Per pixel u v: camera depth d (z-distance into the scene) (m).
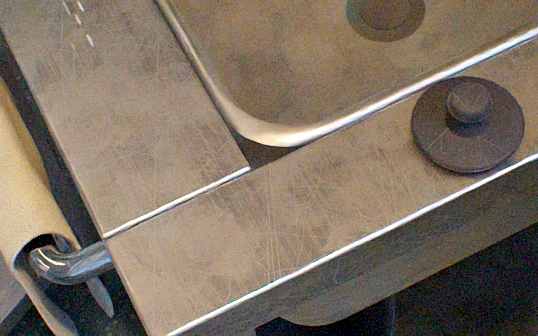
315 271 0.585
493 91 0.615
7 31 0.675
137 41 0.663
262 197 0.604
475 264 1.388
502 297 1.364
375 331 1.248
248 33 0.982
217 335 0.592
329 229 0.591
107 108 0.641
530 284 1.369
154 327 0.572
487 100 0.587
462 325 1.350
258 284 0.578
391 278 0.829
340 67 0.956
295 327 1.330
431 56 0.954
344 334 1.320
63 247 1.460
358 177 0.605
